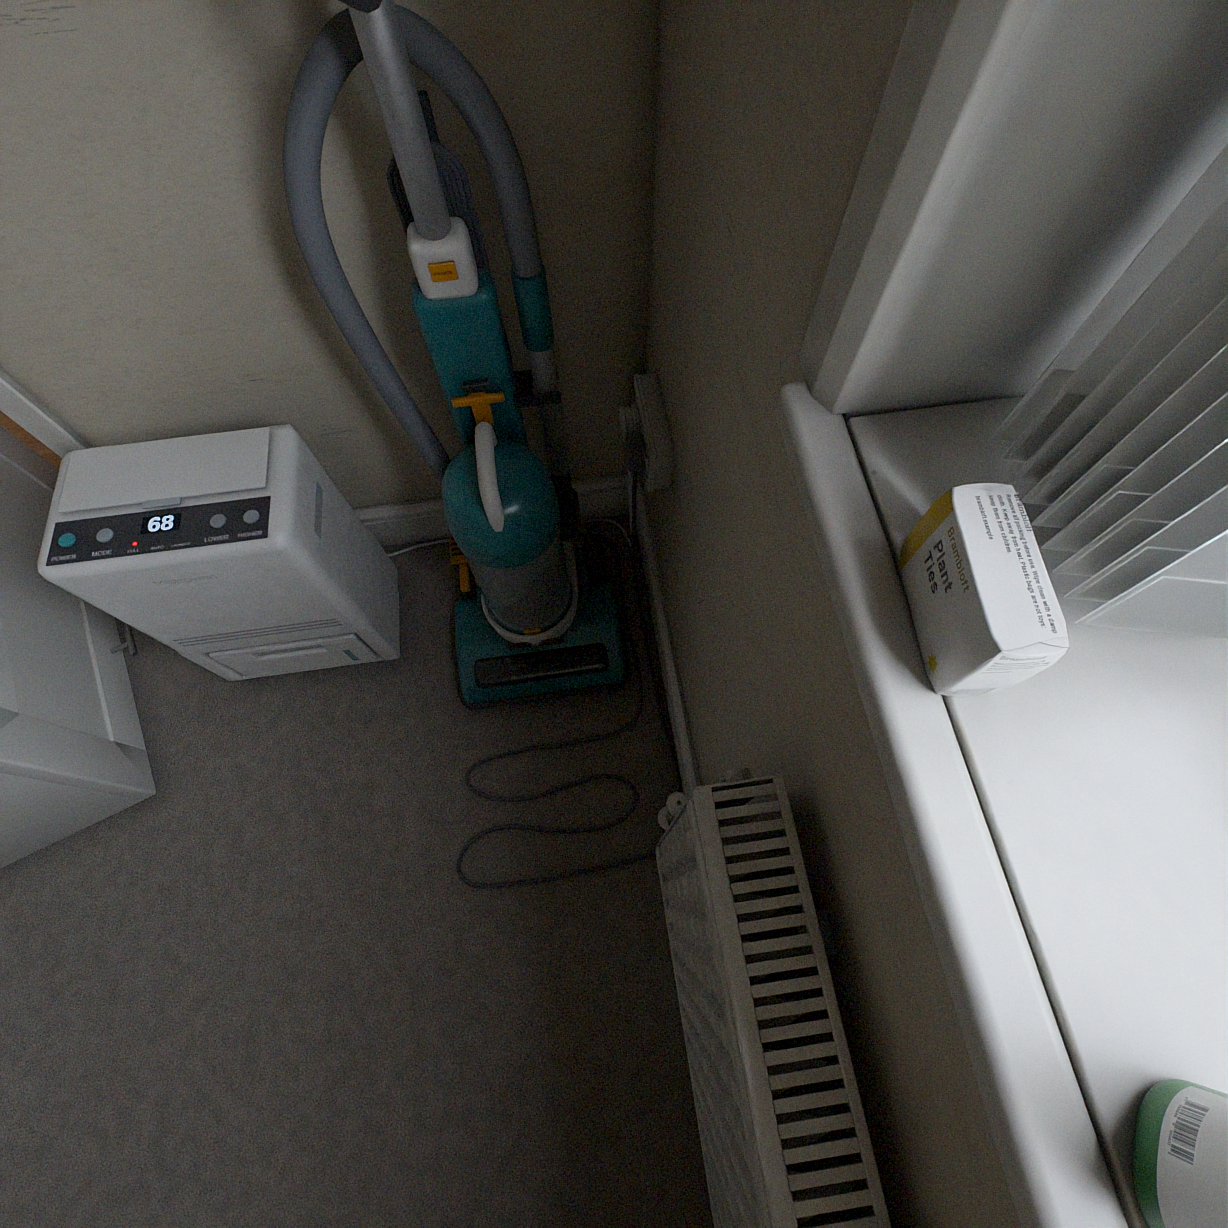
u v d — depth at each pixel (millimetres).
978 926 247
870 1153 392
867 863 400
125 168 694
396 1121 1009
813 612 435
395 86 509
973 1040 241
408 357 976
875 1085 439
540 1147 993
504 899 1130
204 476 877
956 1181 338
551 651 1216
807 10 327
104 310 839
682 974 805
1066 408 272
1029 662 239
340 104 668
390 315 905
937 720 278
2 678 978
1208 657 287
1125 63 204
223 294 842
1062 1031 236
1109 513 258
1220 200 203
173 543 844
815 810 488
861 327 294
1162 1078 227
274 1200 973
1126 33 196
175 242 772
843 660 394
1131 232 263
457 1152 992
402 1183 978
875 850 385
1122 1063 229
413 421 867
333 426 1086
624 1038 1047
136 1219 967
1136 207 252
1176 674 284
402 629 1334
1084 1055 230
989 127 216
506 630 1148
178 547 842
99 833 1185
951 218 245
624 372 1066
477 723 1254
